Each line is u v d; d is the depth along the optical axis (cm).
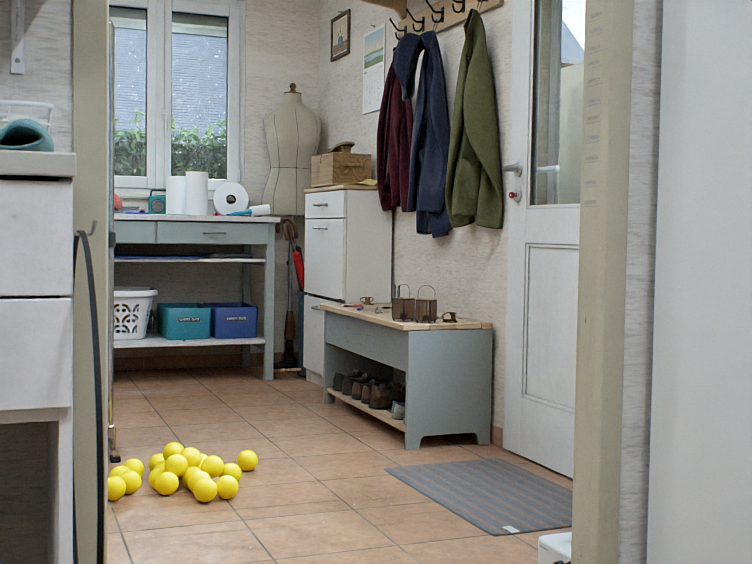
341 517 265.4
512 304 345.1
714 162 171.3
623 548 192.5
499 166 352.8
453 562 230.7
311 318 490.5
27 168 109.0
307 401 444.3
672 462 182.3
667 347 183.6
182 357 544.2
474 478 307.8
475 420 357.6
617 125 185.8
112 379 340.3
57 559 118.8
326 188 465.1
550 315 323.2
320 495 287.1
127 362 533.0
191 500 279.7
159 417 401.3
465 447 354.4
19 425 149.0
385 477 309.3
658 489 186.2
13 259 110.0
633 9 185.9
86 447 151.9
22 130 113.4
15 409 110.9
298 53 561.4
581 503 193.2
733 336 166.8
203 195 494.2
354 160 470.5
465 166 358.7
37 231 110.8
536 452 329.5
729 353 167.8
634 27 187.3
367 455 339.3
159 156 531.7
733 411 166.9
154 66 529.6
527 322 337.1
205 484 275.4
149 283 536.2
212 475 292.0
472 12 355.8
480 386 357.7
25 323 110.8
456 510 271.9
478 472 315.5
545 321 326.3
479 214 356.0
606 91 185.4
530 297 335.6
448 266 399.0
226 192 518.1
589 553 190.6
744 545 164.4
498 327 358.3
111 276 338.2
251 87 552.1
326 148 552.3
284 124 533.0
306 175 539.9
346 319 411.0
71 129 149.7
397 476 308.8
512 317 345.1
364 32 492.9
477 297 374.3
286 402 440.9
